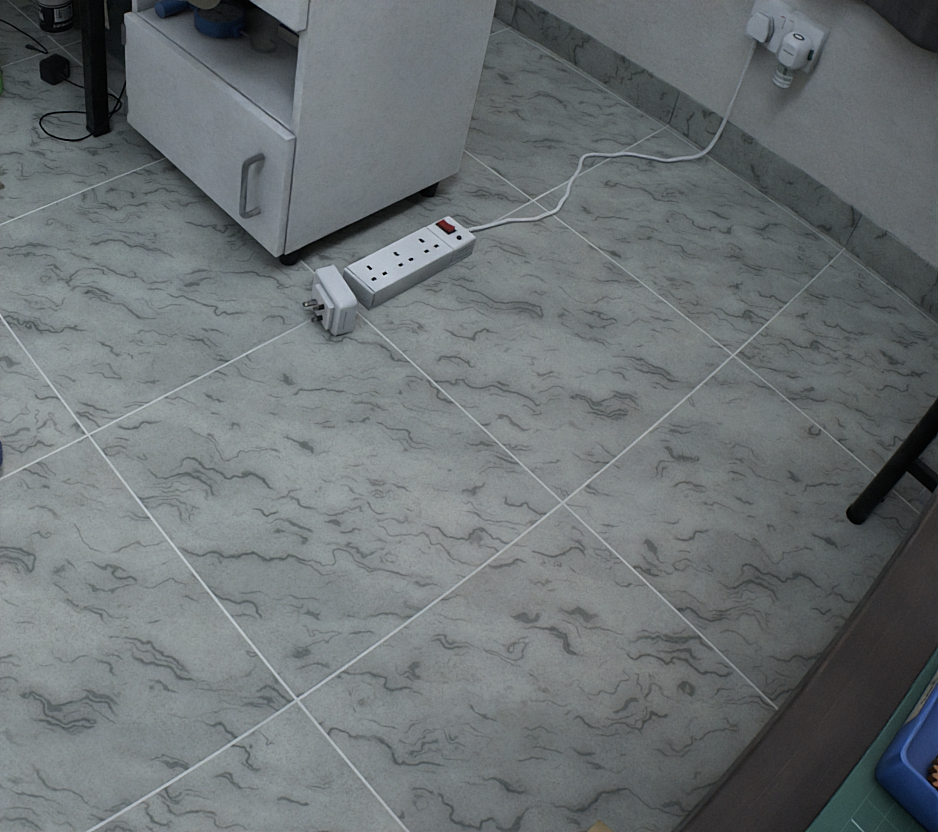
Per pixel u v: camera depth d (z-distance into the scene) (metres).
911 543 0.305
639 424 1.273
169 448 1.242
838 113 1.483
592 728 0.956
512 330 1.403
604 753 0.933
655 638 1.034
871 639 0.277
